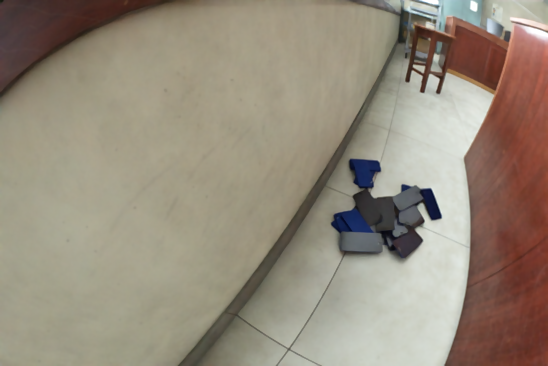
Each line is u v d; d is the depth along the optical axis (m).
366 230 0.637
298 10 0.247
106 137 0.119
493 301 0.246
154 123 0.153
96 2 0.059
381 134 1.025
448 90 1.492
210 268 0.318
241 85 0.225
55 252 0.095
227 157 0.257
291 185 0.502
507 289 0.212
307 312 0.505
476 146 0.684
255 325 0.492
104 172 0.127
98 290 0.138
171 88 0.153
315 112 0.461
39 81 0.057
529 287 0.131
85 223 0.120
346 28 0.443
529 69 0.201
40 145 0.073
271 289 0.567
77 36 0.064
